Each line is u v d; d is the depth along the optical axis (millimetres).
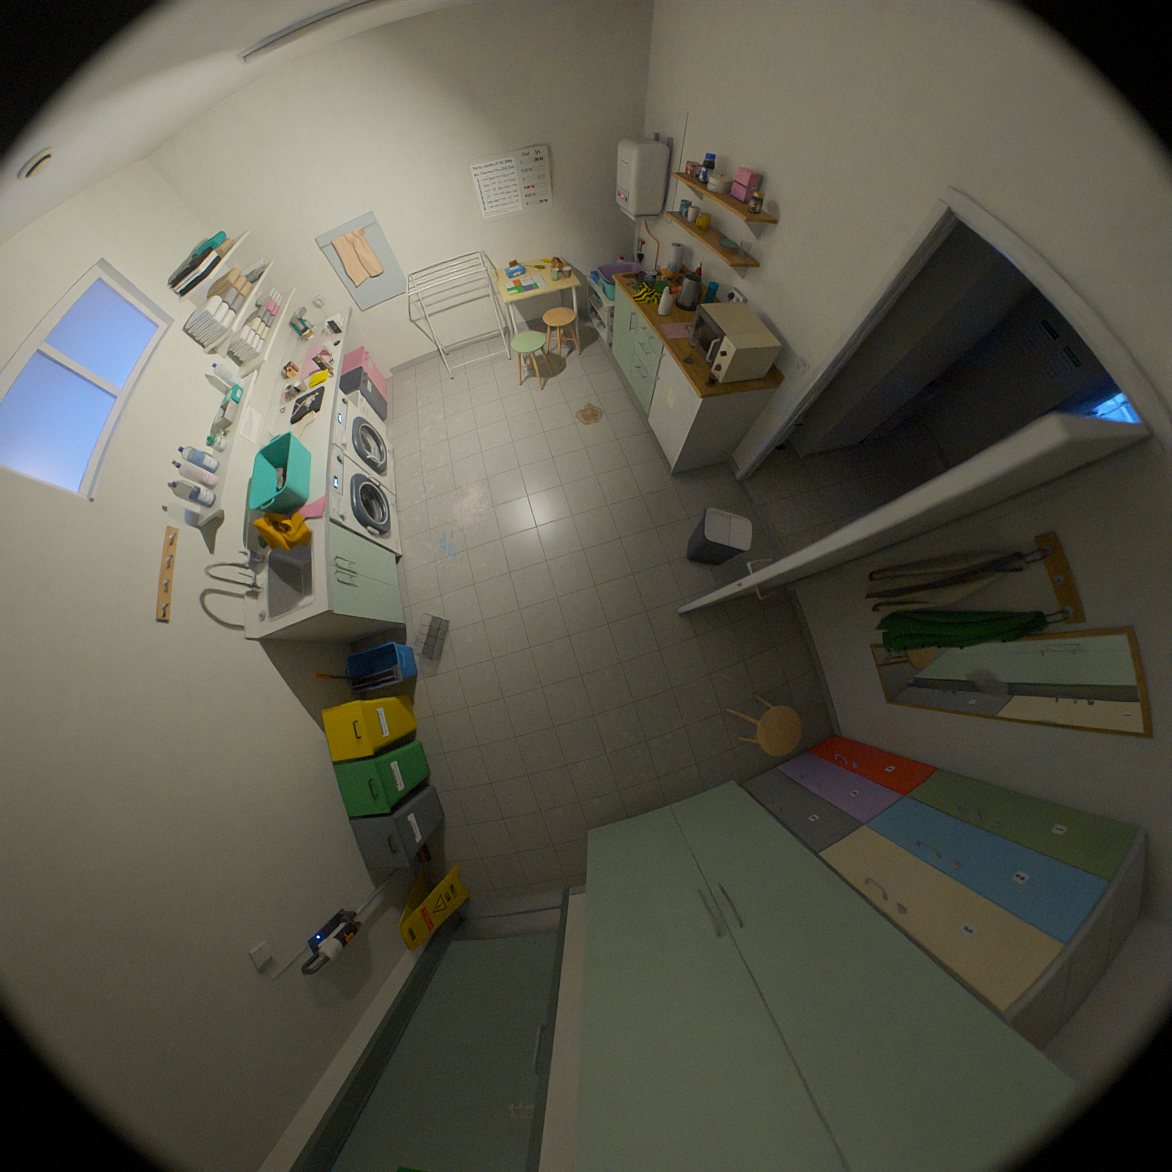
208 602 1041
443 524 2365
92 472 537
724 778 1880
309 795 1259
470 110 920
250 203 865
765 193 906
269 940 647
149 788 539
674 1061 365
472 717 2036
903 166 391
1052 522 483
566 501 2366
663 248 1873
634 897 1066
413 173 1195
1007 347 1298
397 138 944
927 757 1100
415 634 2178
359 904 1170
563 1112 383
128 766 496
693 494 2347
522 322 2802
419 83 681
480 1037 752
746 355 1323
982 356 1544
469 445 2526
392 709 1811
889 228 572
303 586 1619
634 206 1533
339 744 1463
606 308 2505
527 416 2570
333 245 1405
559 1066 559
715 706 1998
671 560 2235
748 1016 429
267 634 1298
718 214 1233
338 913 1012
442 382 2734
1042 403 1208
